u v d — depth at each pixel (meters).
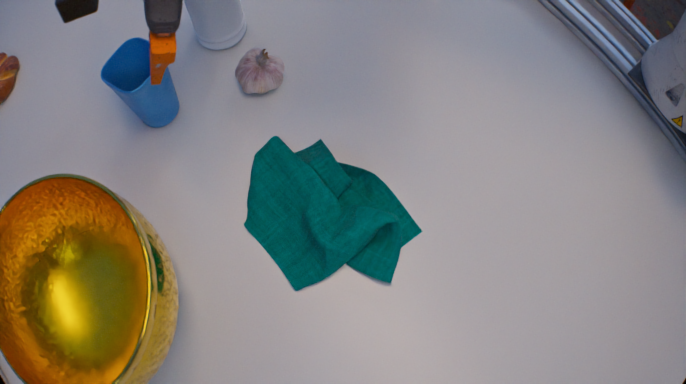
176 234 0.468
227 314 0.437
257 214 0.463
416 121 0.518
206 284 0.448
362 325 0.434
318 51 0.555
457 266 0.456
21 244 0.379
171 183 0.489
